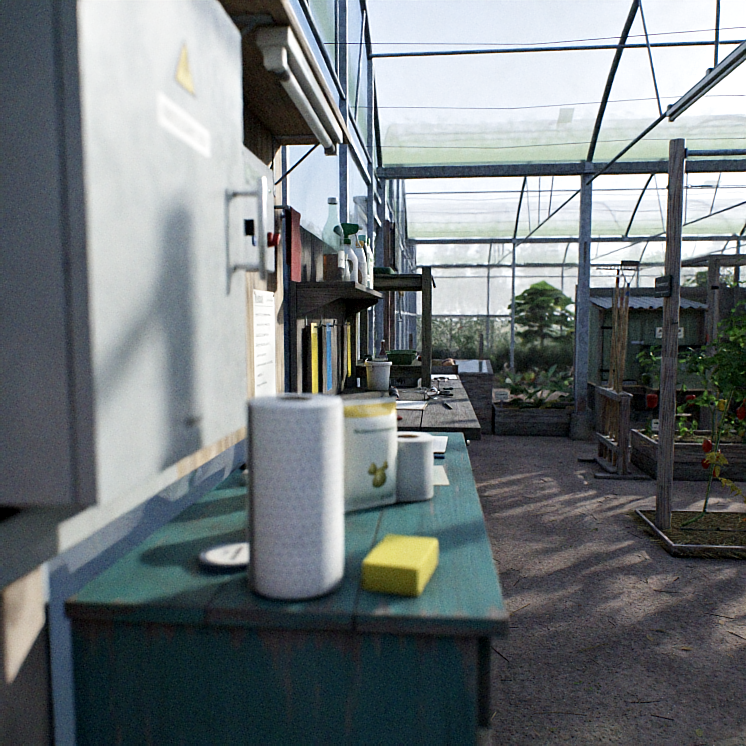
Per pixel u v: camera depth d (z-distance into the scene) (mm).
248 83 1389
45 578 860
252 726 778
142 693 787
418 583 784
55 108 530
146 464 645
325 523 779
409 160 6490
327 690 765
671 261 3510
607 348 7030
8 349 551
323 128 1547
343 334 3056
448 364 4916
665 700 2102
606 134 6114
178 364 724
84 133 529
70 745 1883
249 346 1581
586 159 6319
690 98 3780
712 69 3480
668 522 3629
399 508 1150
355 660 759
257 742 779
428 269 3142
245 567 865
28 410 554
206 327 812
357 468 1110
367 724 764
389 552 834
